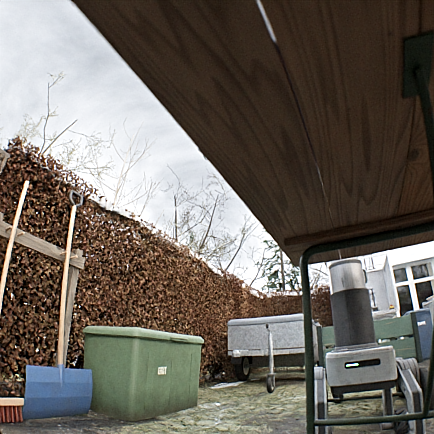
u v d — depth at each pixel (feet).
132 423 4.238
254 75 1.112
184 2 0.830
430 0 0.731
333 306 3.400
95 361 5.185
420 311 13.496
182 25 0.910
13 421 3.080
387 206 2.093
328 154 1.559
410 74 1.011
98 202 8.155
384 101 1.186
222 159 1.617
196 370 6.540
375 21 0.846
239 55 1.027
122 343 5.080
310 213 2.201
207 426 4.286
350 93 1.166
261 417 5.000
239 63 1.061
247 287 17.883
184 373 6.077
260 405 6.250
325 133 1.408
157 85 1.153
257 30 0.928
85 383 4.581
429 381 1.528
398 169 1.656
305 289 2.466
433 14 0.776
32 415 3.504
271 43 0.975
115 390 4.717
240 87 1.170
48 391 3.856
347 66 1.040
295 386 9.618
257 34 0.943
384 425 3.013
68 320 5.274
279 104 1.250
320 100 1.216
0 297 3.798
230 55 1.028
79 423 3.776
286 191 1.917
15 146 5.888
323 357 4.317
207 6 0.846
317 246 2.553
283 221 2.327
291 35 0.939
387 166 1.634
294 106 1.257
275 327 10.810
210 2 0.832
